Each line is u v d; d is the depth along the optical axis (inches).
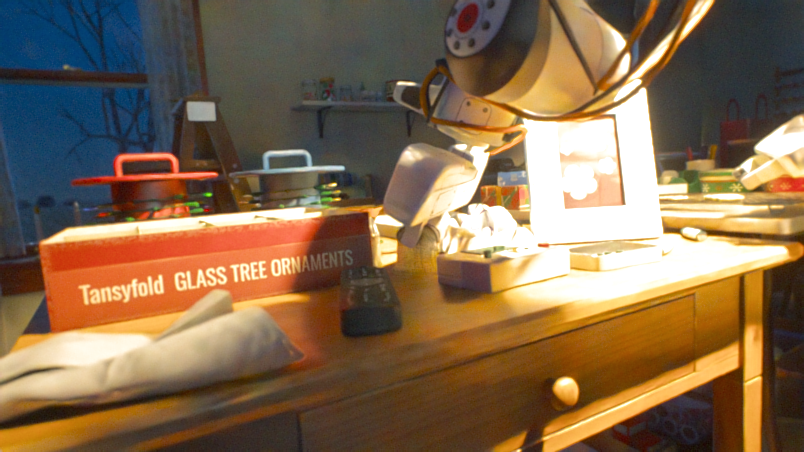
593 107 18.11
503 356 18.12
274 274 21.60
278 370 12.97
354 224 23.24
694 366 24.57
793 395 49.64
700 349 24.62
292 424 14.17
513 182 51.18
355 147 112.80
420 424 16.46
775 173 26.36
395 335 15.22
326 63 108.08
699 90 178.84
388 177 117.55
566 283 20.53
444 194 22.09
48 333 18.09
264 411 12.31
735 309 26.06
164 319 19.00
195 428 11.43
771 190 42.60
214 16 96.15
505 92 15.97
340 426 14.99
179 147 88.92
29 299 84.41
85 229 26.24
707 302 24.66
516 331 16.27
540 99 16.91
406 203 19.90
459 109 20.55
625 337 21.63
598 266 22.34
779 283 129.01
